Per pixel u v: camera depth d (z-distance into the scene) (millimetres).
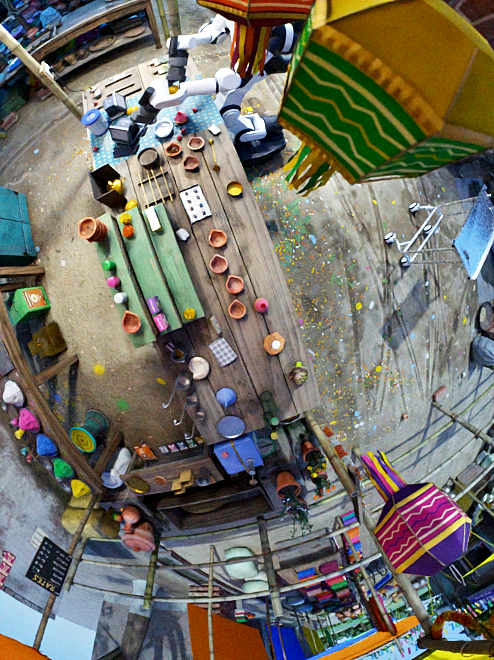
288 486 1560
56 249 1589
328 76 94
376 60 61
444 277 2067
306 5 98
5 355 1001
